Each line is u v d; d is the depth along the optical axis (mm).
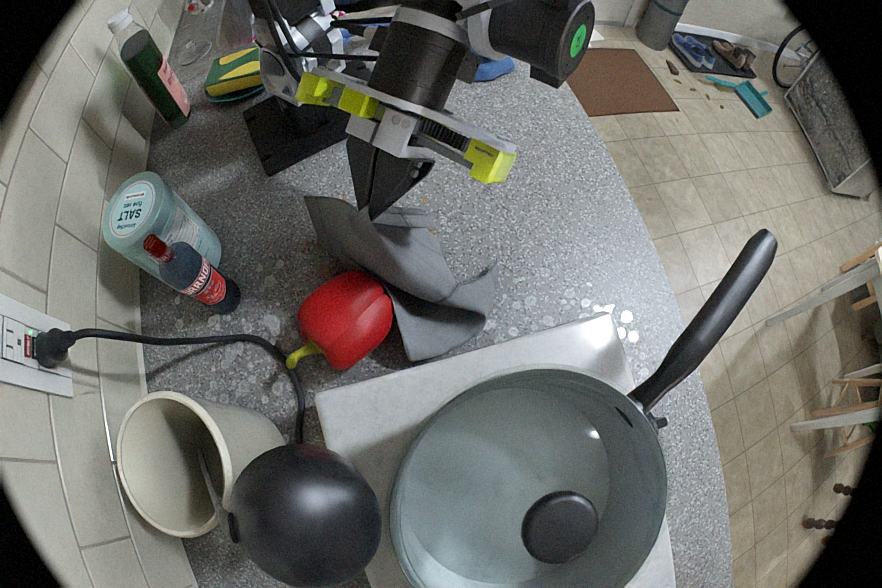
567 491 174
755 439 1209
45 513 176
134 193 316
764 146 1612
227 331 418
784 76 1853
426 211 454
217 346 413
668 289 428
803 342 1311
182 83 531
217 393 399
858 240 1472
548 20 179
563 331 340
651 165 1535
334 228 374
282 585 342
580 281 431
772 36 1771
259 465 183
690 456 375
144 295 430
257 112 490
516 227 448
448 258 438
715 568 331
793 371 1277
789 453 1177
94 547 216
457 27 216
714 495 359
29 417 199
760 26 1692
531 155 475
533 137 483
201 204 462
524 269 435
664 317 419
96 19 311
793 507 1101
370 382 330
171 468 315
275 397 399
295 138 475
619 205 457
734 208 1488
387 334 416
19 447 175
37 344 223
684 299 1371
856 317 1335
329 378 405
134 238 302
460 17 191
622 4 1651
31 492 170
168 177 477
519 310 423
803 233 1465
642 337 413
